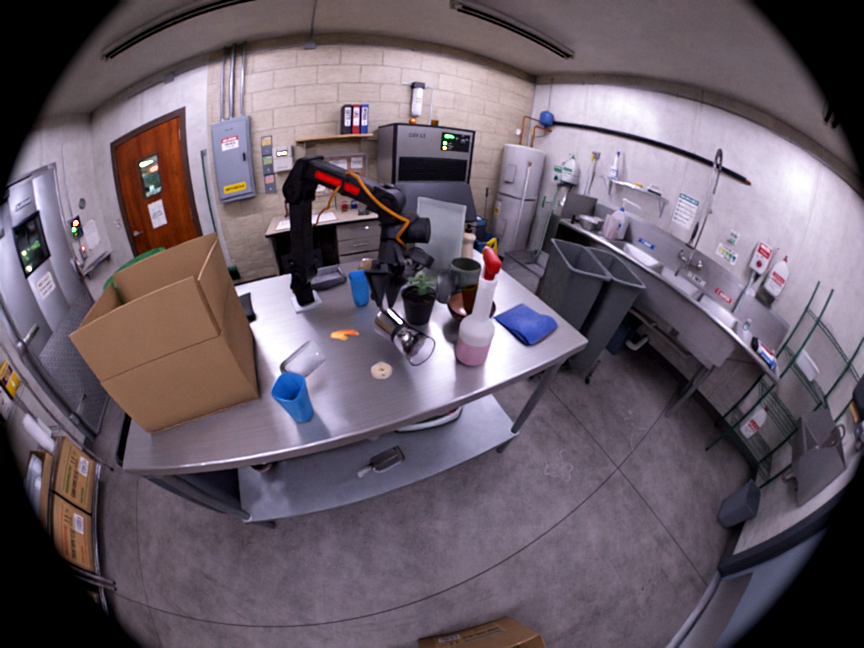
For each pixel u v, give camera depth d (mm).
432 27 1266
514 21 966
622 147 1714
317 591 589
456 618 558
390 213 517
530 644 331
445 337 710
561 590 624
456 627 517
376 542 853
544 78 2092
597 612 461
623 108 1497
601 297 1363
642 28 491
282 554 695
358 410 503
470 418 1200
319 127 1808
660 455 1166
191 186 1472
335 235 2180
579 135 2086
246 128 1414
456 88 2043
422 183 2036
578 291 1315
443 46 1666
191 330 316
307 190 544
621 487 1044
